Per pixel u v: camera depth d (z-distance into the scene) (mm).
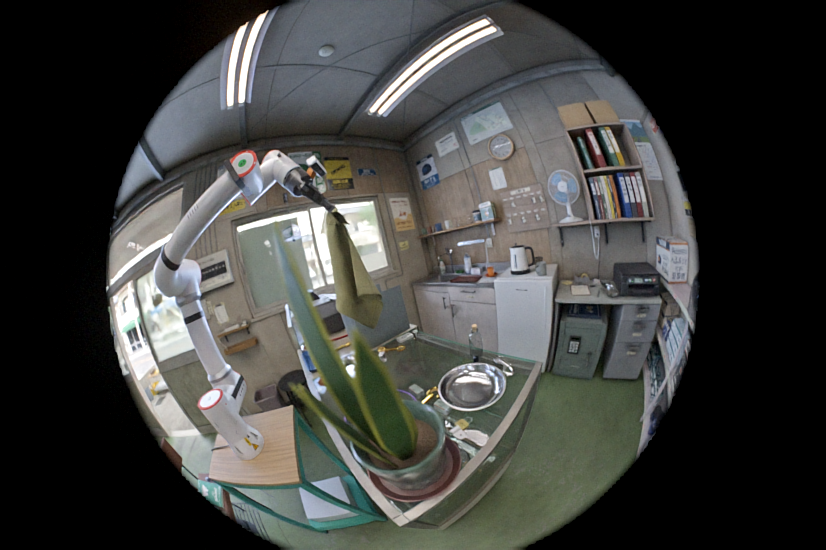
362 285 439
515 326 1260
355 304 464
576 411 608
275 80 545
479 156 1502
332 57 556
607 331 878
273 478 176
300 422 497
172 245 180
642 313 401
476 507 323
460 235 2015
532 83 691
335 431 302
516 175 1300
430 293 2023
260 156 1176
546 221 1217
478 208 1733
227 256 1056
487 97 1094
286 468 228
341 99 1091
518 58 507
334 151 1657
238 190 297
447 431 618
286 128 1191
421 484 141
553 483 236
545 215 1208
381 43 518
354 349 99
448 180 1893
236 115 640
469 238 1933
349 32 346
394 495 139
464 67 807
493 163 1424
